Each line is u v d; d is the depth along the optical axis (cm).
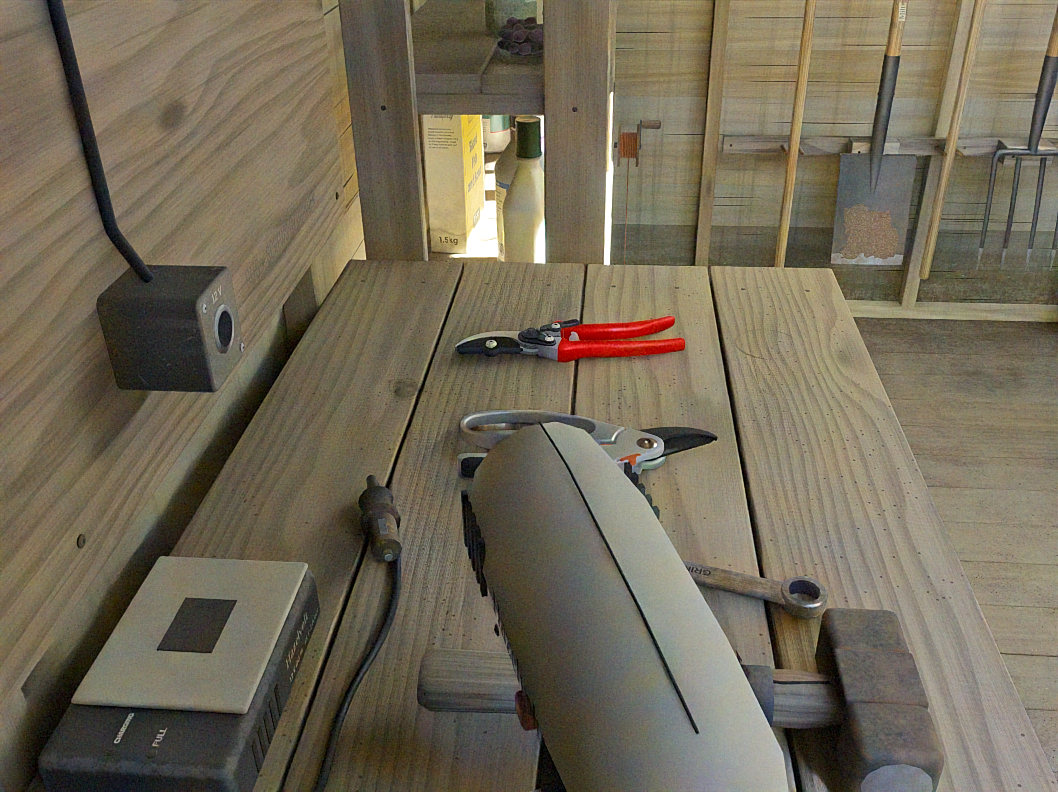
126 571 69.0
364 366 88.2
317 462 75.4
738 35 253.7
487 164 181.9
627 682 25.8
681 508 69.8
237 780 47.1
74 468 52.6
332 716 54.2
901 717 48.3
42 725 59.2
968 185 268.2
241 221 75.1
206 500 71.4
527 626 29.3
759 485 71.9
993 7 245.1
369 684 56.1
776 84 259.0
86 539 54.0
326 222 97.3
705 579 62.2
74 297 52.1
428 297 100.4
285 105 84.2
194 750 47.2
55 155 49.9
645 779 23.9
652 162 272.4
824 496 70.6
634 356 89.1
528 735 52.9
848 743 48.4
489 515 33.7
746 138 260.9
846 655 51.9
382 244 115.9
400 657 57.9
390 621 59.8
